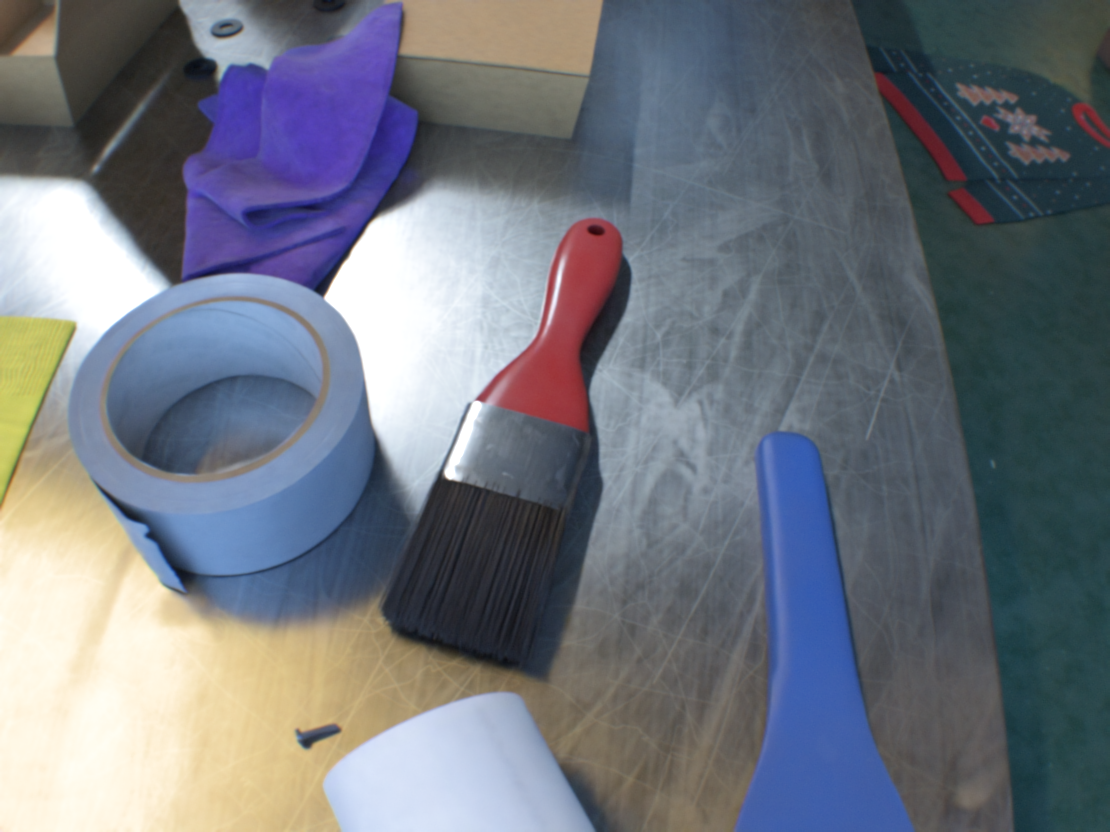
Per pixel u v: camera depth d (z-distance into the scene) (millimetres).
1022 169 1826
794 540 318
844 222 454
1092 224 1745
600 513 335
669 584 318
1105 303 1583
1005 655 1110
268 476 282
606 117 496
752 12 598
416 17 466
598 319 396
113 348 310
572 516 333
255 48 525
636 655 300
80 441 284
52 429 339
